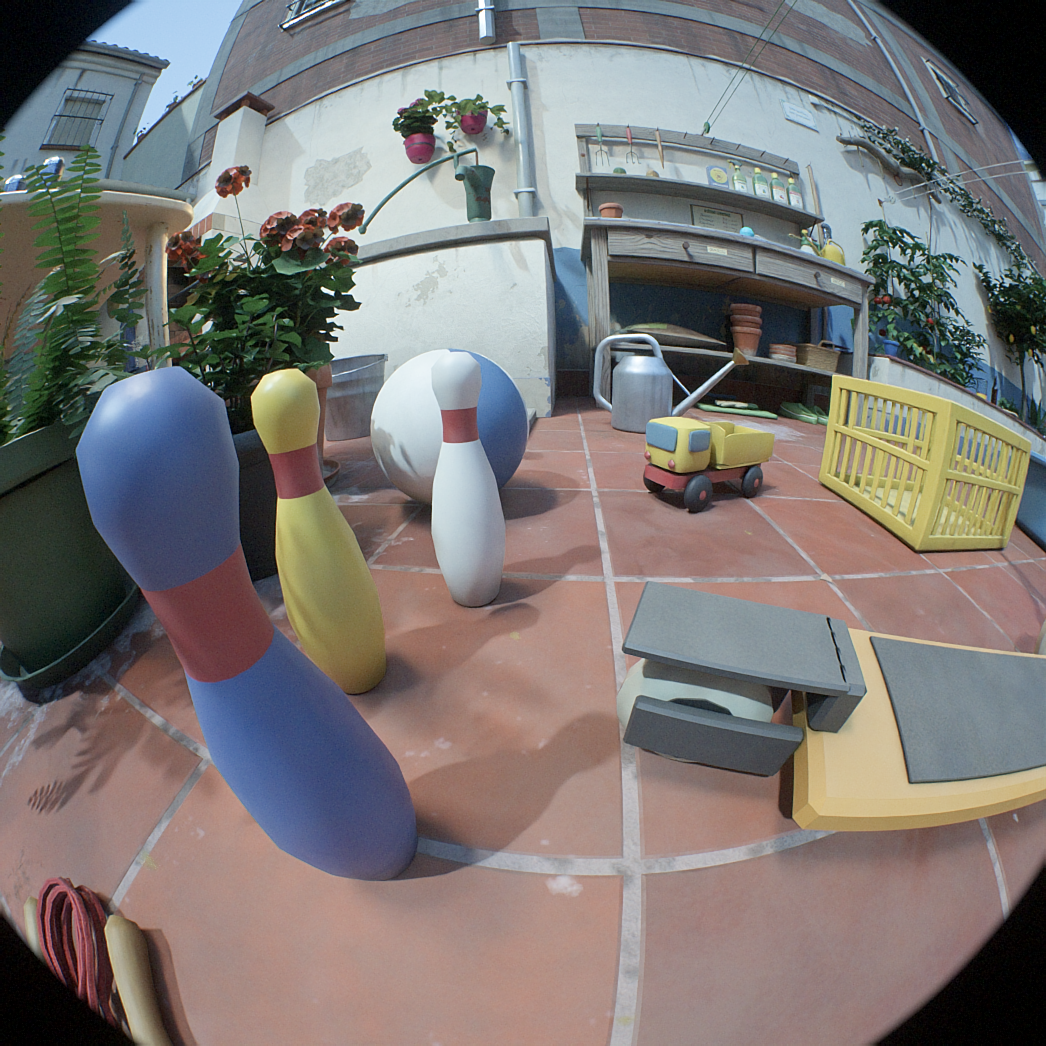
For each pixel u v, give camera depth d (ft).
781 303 4.895
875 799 0.194
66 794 0.229
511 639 0.880
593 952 0.247
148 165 4.504
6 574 0.335
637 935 0.261
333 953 0.223
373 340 4.055
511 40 3.212
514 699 0.708
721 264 3.665
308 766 0.228
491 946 0.267
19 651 0.377
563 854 0.403
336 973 0.192
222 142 3.771
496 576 0.977
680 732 0.426
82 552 0.641
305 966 0.188
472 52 3.399
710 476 1.528
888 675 0.338
